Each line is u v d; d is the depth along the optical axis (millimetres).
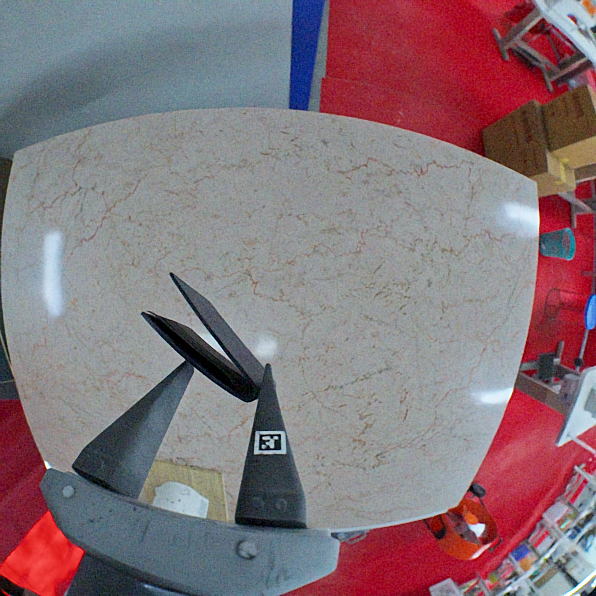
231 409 564
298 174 508
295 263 530
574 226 1417
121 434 90
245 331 542
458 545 1090
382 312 551
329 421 579
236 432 573
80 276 508
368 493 623
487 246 545
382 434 593
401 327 558
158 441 110
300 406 570
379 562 1869
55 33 314
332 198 517
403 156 511
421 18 1186
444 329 564
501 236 544
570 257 1229
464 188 525
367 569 1886
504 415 1640
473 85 1287
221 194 505
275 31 595
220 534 52
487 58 1244
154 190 495
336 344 555
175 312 531
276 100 1075
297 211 517
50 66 461
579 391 814
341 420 580
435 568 2049
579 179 904
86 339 527
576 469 1973
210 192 504
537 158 901
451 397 591
